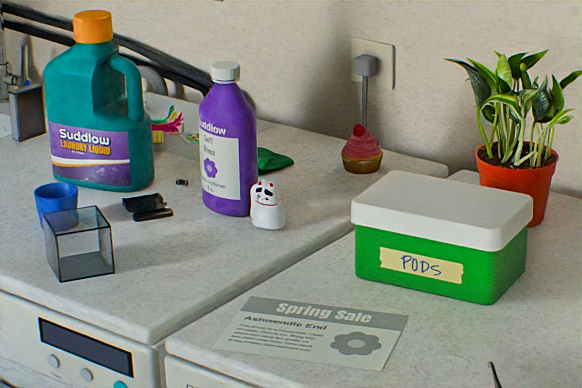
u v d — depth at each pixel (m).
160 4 2.625
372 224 1.869
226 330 1.782
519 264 1.914
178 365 1.766
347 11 2.397
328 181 2.232
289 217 2.104
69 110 2.136
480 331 1.795
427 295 1.883
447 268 1.854
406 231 1.851
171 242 2.018
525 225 1.885
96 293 1.869
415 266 1.874
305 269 1.947
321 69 2.475
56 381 1.934
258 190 2.042
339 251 2.001
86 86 2.105
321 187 2.209
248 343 1.753
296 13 2.458
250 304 1.847
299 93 2.523
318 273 1.937
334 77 2.466
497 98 1.999
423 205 1.865
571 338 1.782
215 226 2.070
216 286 1.895
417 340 1.771
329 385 1.668
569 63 2.202
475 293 1.852
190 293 1.875
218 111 2.033
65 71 2.112
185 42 2.627
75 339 1.861
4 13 2.876
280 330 1.785
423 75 2.362
